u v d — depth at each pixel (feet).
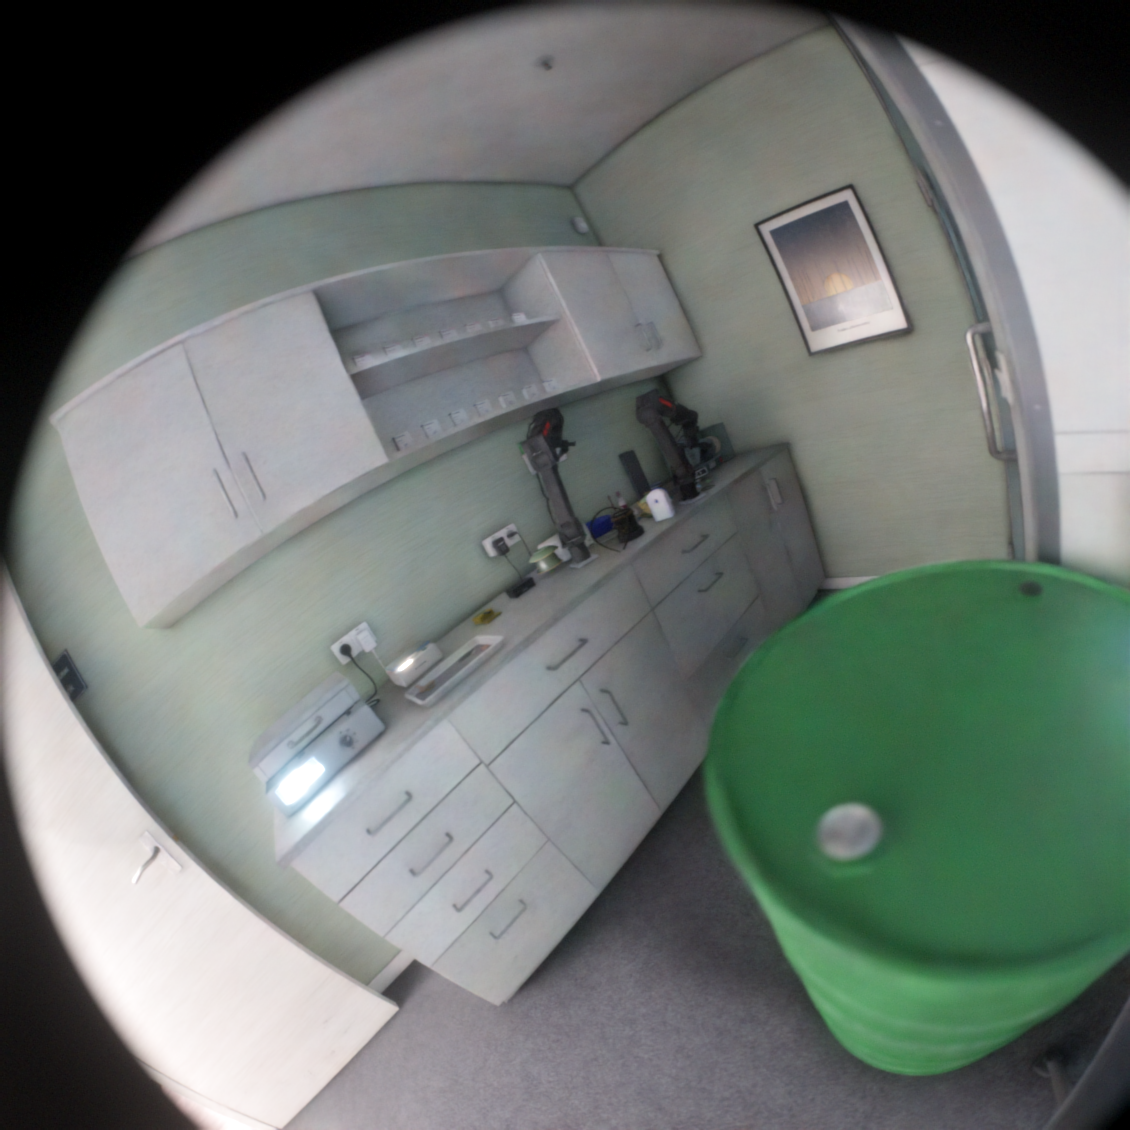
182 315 2.014
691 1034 2.838
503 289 4.736
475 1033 3.302
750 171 3.971
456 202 3.986
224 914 2.475
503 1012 3.478
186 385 1.860
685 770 5.132
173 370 1.727
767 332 5.740
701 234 5.083
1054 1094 1.155
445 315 4.316
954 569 1.891
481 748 3.295
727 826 1.258
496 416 4.173
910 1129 1.521
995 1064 1.611
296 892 3.438
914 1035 1.082
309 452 2.811
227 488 2.335
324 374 2.762
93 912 1.356
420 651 4.228
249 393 2.307
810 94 2.632
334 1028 3.044
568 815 3.925
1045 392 1.265
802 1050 2.403
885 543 6.852
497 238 4.599
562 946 4.041
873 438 5.894
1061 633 1.244
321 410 2.817
